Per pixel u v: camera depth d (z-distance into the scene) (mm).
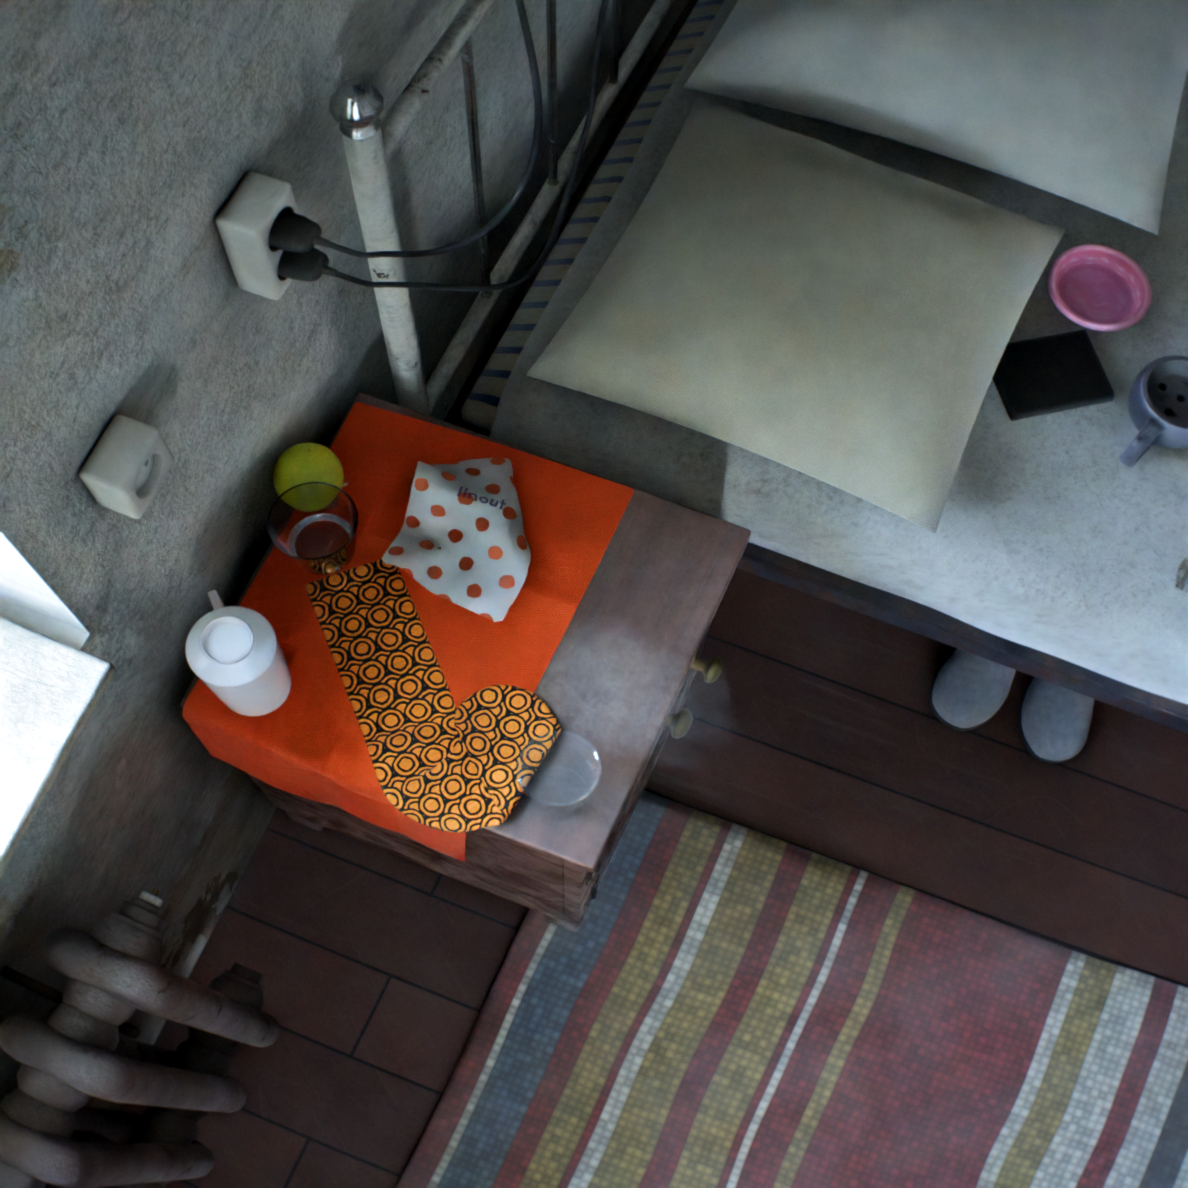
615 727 1518
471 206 1820
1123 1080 1971
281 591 1567
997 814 2114
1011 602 1692
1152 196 1770
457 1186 1920
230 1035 1631
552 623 1556
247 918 2055
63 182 973
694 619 1560
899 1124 1954
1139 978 2020
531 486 1612
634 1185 1924
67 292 1041
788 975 2028
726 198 1703
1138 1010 2004
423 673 1533
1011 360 1753
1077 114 1749
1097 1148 1938
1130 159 1756
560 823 1482
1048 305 1805
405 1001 2016
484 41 1608
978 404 1683
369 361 1714
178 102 1067
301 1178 1927
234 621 1404
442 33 1484
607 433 1745
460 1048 1994
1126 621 1668
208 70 1086
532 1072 1977
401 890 2072
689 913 2058
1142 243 1842
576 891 1691
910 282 1659
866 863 2089
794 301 1646
